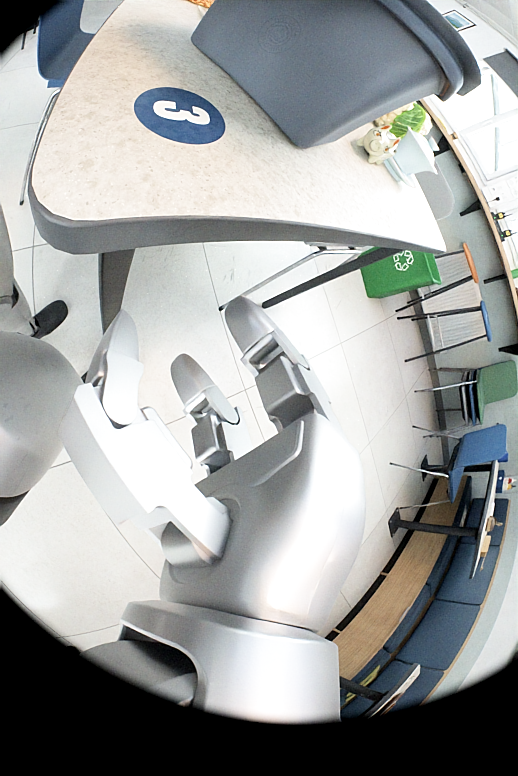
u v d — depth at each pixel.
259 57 0.103
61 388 0.113
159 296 0.738
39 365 0.096
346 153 0.230
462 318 1.990
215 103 0.110
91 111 0.054
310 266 1.335
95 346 0.555
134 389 0.061
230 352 0.889
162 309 0.738
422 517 1.590
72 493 0.366
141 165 0.074
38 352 0.104
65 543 0.262
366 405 1.421
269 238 0.145
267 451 0.082
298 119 0.135
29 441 0.054
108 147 0.063
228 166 0.108
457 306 2.004
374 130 0.233
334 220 0.167
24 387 0.069
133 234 0.079
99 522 0.385
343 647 0.526
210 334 0.848
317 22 0.073
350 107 0.116
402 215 0.313
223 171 0.105
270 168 0.131
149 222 0.077
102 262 0.151
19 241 0.379
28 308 0.287
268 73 0.113
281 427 0.109
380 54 0.080
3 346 0.064
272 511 0.051
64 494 0.345
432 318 2.199
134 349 0.074
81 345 0.522
